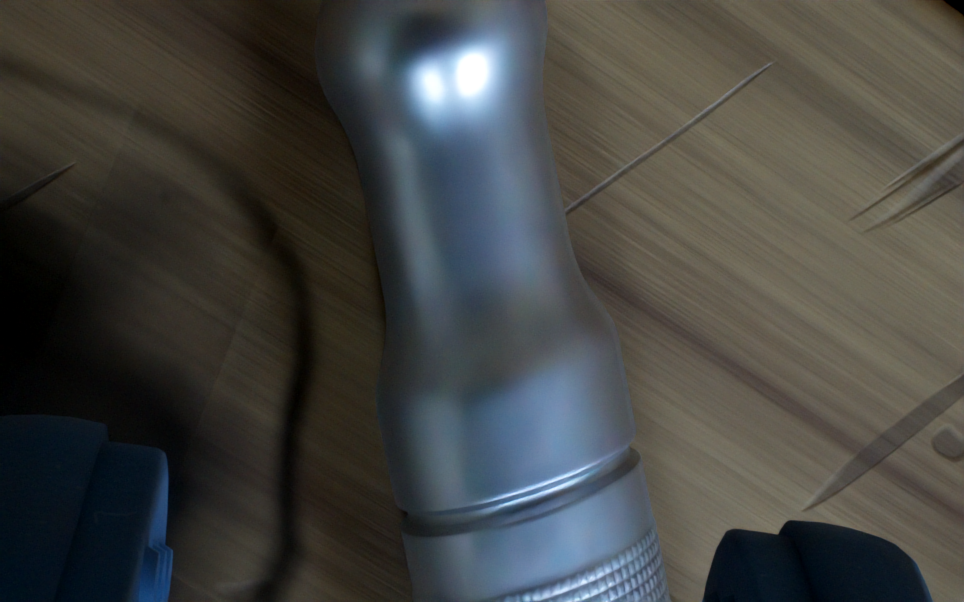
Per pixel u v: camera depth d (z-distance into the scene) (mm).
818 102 239
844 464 241
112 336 219
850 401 241
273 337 224
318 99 224
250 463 224
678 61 235
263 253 223
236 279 223
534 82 209
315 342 225
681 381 236
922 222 243
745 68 237
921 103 242
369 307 226
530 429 203
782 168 238
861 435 242
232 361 223
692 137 235
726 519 238
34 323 217
